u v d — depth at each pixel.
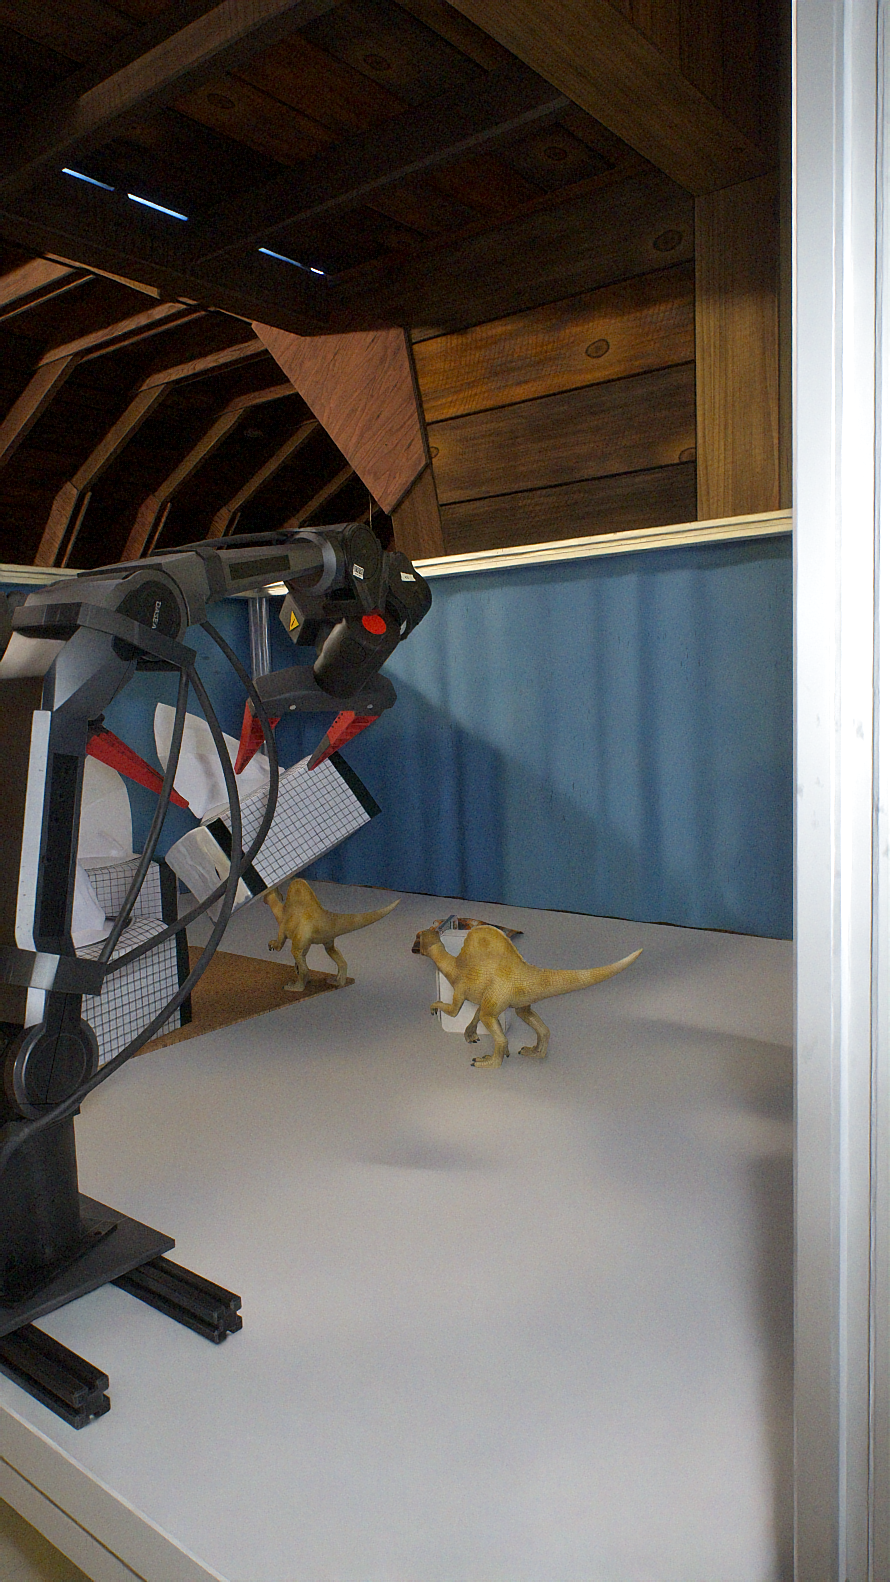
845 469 0.240
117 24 1.435
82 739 0.651
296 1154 0.838
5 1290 0.599
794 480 0.245
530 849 1.740
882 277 0.228
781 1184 0.761
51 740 0.631
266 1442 0.515
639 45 1.372
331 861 2.058
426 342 2.189
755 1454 0.496
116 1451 0.513
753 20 1.615
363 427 2.302
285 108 1.654
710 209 1.791
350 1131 0.879
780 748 1.459
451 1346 0.586
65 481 4.401
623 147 1.809
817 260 0.236
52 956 0.614
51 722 0.631
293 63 1.537
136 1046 0.625
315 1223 0.728
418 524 2.248
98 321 3.497
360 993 1.283
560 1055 1.043
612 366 1.932
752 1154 0.811
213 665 2.031
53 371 3.708
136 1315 0.626
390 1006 1.225
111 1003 1.062
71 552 4.879
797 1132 0.259
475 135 1.596
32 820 0.625
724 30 1.536
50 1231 0.630
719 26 1.523
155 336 3.872
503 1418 0.527
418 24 1.458
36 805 0.626
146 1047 1.099
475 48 1.516
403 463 2.243
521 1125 0.879
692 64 1.461
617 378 1.931
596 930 1.571
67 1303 0.641
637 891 1.618
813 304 0.238
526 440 2.062
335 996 1.273
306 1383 0.559
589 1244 0.688
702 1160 0.803
